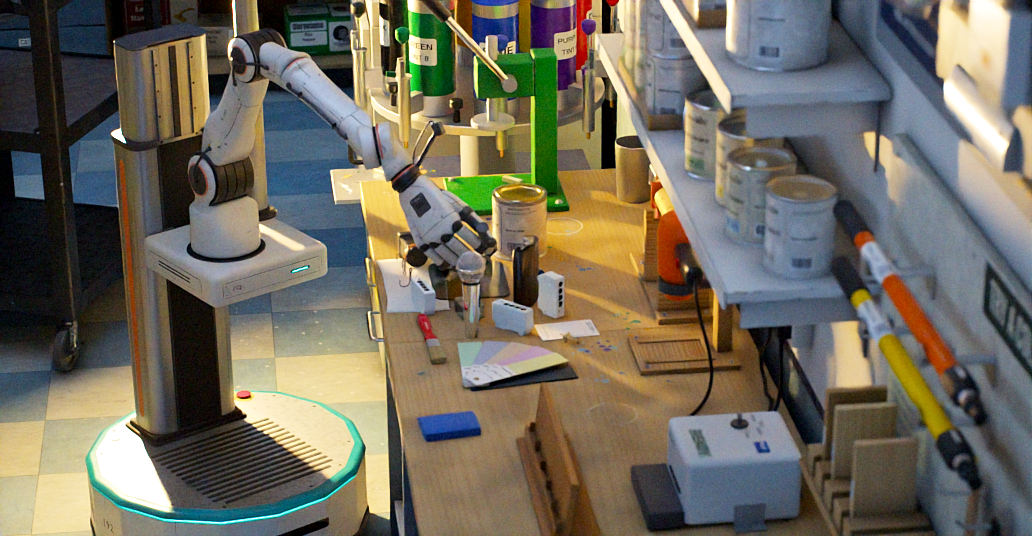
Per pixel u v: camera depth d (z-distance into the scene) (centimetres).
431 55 543.7
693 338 451.8
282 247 525.9
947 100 316.7
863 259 328.1
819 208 363.4
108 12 851.9
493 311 460.5
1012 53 217.6
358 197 566.2
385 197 523.4
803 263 366.6
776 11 356.7
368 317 519.4
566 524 382.3
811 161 407.9
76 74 673.0
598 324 461.8
